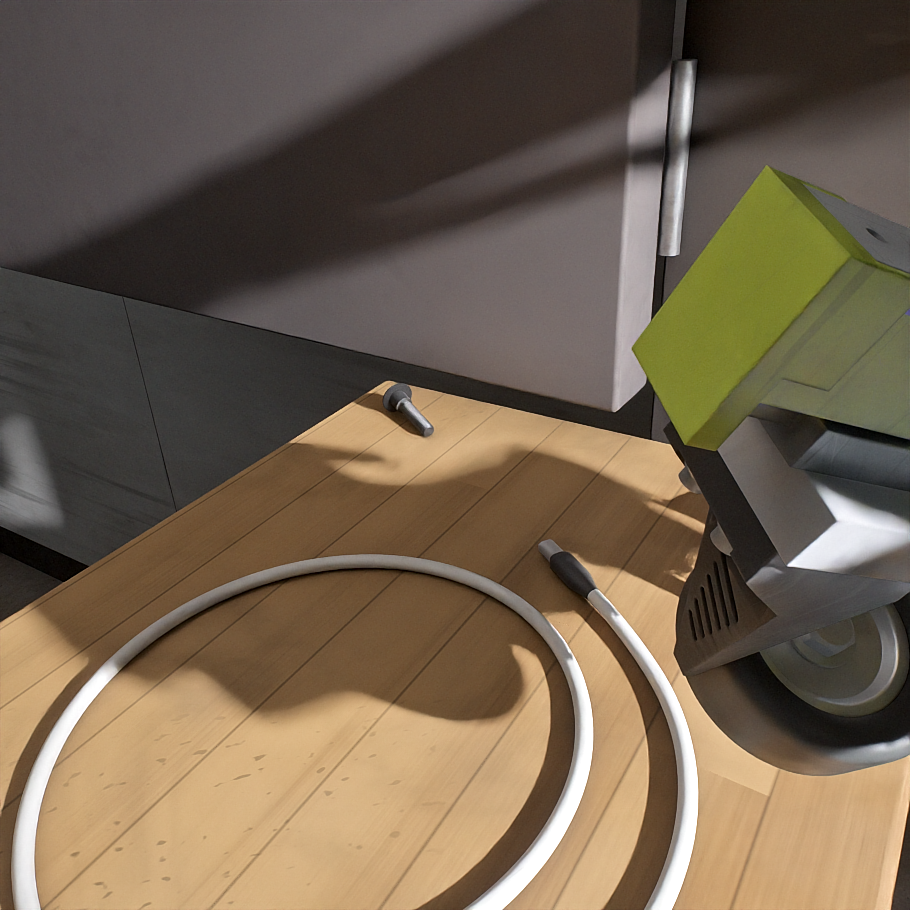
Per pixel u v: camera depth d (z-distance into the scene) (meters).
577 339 0.433
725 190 0.413
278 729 0.282
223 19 0.475
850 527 0.123
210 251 0.568
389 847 0.242
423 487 0.414
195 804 0.258
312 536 0.381
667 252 0.428
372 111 0.444
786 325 0.103
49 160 0.627
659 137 0.397
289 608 0.337
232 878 0.236
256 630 0.326
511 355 0.462
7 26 0.586
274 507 0.404
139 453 1.662
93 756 0.276
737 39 0.382
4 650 0.324
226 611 0.337
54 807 0.260
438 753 0.270
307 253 0.517
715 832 0.242
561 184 0.401
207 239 0.564
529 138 0.400
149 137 0.553
